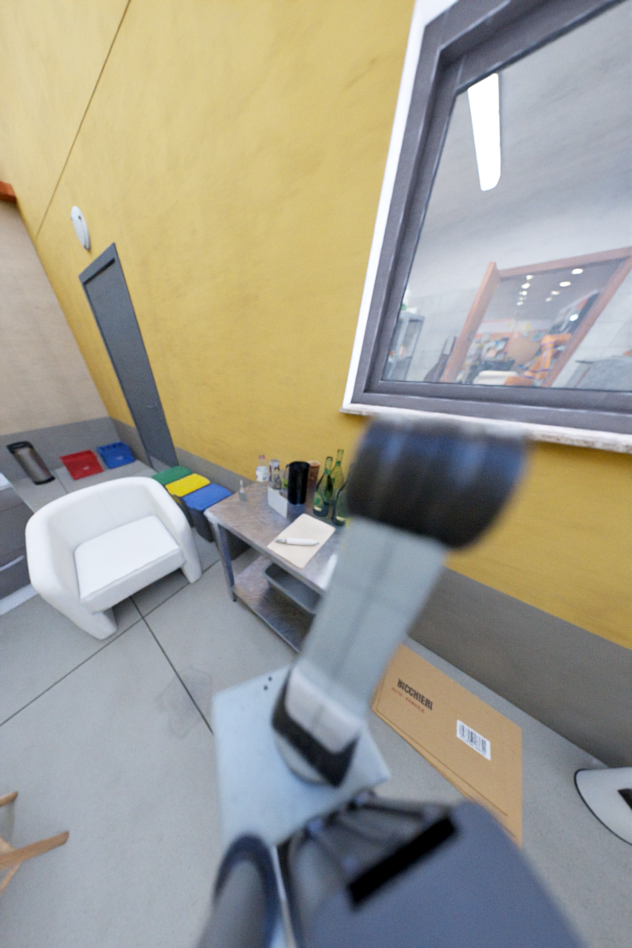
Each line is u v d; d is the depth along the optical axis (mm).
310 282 843
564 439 583
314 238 775
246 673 1194
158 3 773
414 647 1277
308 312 896
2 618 1486
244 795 336
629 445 523
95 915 686
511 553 801
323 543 839
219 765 363
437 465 131
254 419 1388
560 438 587
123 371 2456
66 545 1381
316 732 275
